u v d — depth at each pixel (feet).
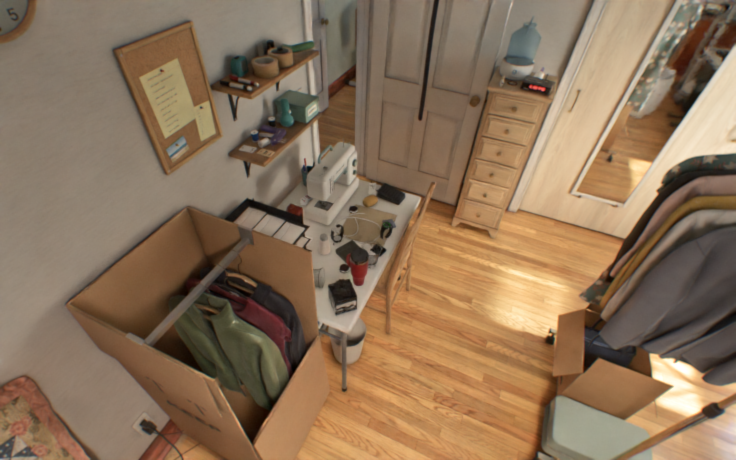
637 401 5.724
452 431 6.478
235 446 4.880
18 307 3.413
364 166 11.458
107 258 4.102
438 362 7.368
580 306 8.352
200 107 4.571
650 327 4.434
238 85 4.559
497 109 7.587
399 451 6.247
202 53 4.404
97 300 3.946
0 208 3.044
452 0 7.484
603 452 5.508
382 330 7.853
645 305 4.257
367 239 6.283
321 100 14.214
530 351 7.562
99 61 3.384
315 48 12.715
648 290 4.151
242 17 4.804
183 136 4.479
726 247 3.541
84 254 3.840
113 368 4.676
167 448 6.174
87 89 3.366
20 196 3.148
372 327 7.900
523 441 6.381
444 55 8.217
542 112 7.320
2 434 3.259
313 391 5.862
